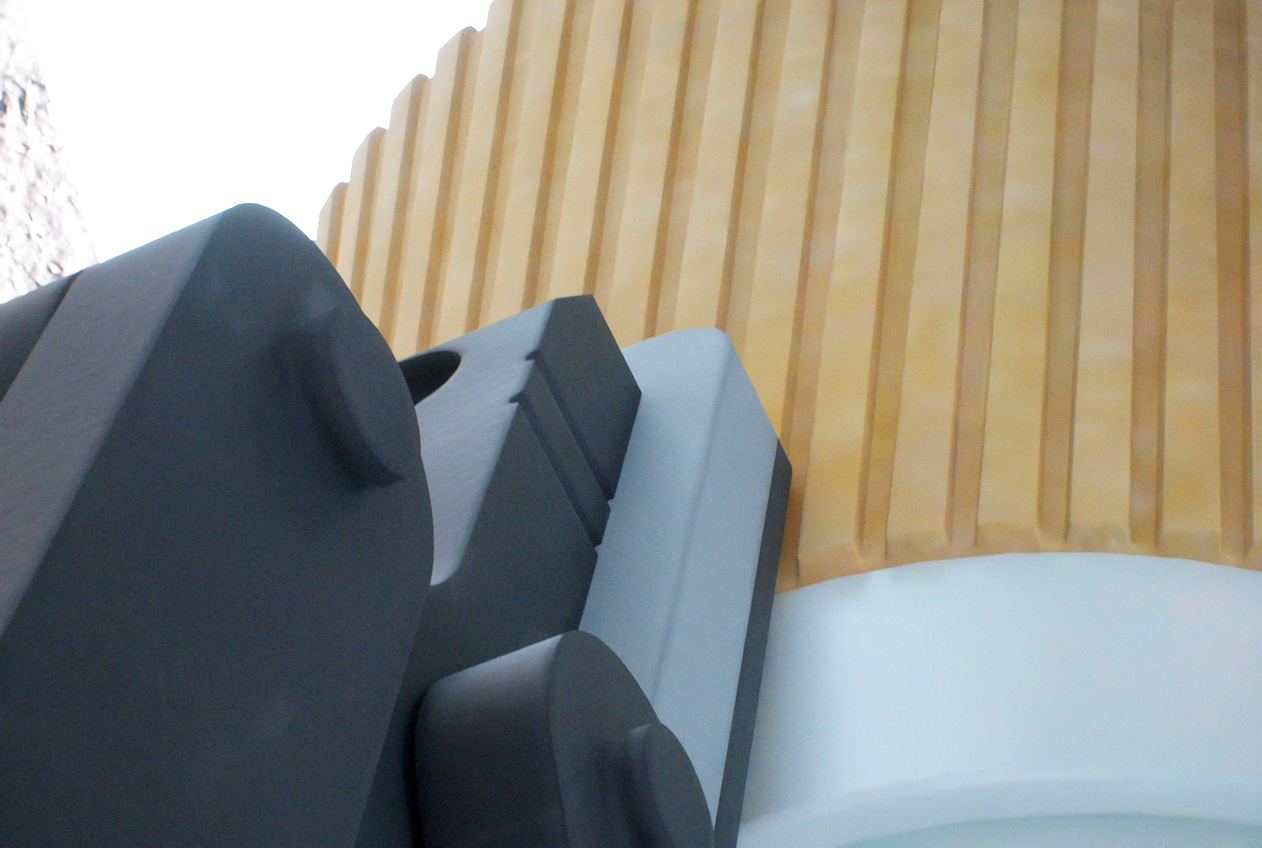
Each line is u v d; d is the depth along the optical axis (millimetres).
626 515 117
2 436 71
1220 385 139
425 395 124
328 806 72
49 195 1311
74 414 70
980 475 129
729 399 126
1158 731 113
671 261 159
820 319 147
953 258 148
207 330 75
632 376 128
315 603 75
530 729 88
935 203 154
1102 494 127
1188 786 111
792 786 114
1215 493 128
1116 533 125
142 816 63
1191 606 122
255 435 75
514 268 168
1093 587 123
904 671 119
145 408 70
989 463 129
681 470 119
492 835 87
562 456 115
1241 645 119
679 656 106
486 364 118
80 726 62
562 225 169
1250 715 115
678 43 184
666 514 116
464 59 209
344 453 78
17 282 1336
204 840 65
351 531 79
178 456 71
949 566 125
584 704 91
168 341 73
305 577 75
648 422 125
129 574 66
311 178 434
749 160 167
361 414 79
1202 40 177
